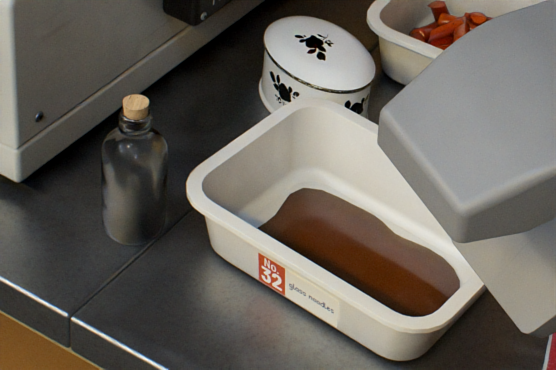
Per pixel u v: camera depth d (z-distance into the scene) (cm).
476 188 47.0
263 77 98.1
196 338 80.1
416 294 85.3
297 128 90.8
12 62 80.3
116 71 90.9
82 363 124.0
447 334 83.6
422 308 84.5
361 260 86.9
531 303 54.6
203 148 93.4
